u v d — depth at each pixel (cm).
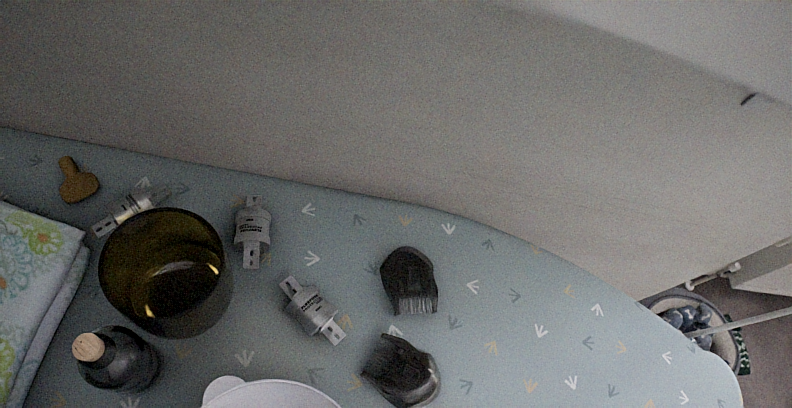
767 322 162.9
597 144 37.5
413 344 35.7
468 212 50.2
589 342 40.2
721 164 38.7
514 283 41.1
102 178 35.1
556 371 37.9
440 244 41.0
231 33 28.9
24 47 29.9
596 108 33.5
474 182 44.3
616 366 39.7
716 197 43.9
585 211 48.4
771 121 32.8
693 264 60.7
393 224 40.6
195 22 28.1
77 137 40.8
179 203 36.0
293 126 37.8
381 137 38.5
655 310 135.5
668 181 41.9
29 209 32.0
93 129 39.5
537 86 31.8
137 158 36.8
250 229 33.8
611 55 28.7
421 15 27.0
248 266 33.5
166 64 31.7
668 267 62.1
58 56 30.9
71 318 29.4
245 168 44.4
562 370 38.1
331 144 39.8
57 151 35.0
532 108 34.0
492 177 43.2
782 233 50.5
